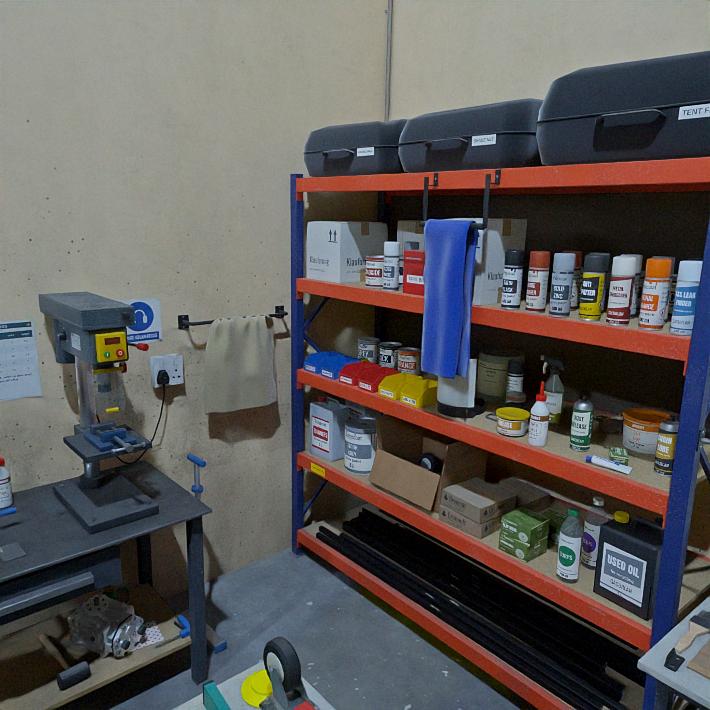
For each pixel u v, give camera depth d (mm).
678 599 1830
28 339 2366
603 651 2401
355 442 2915
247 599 2959
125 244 2533
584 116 1839
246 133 2790
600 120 1799
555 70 2570
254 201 2877
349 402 3268
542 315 2032
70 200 2373
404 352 2930
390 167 2522
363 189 2561
